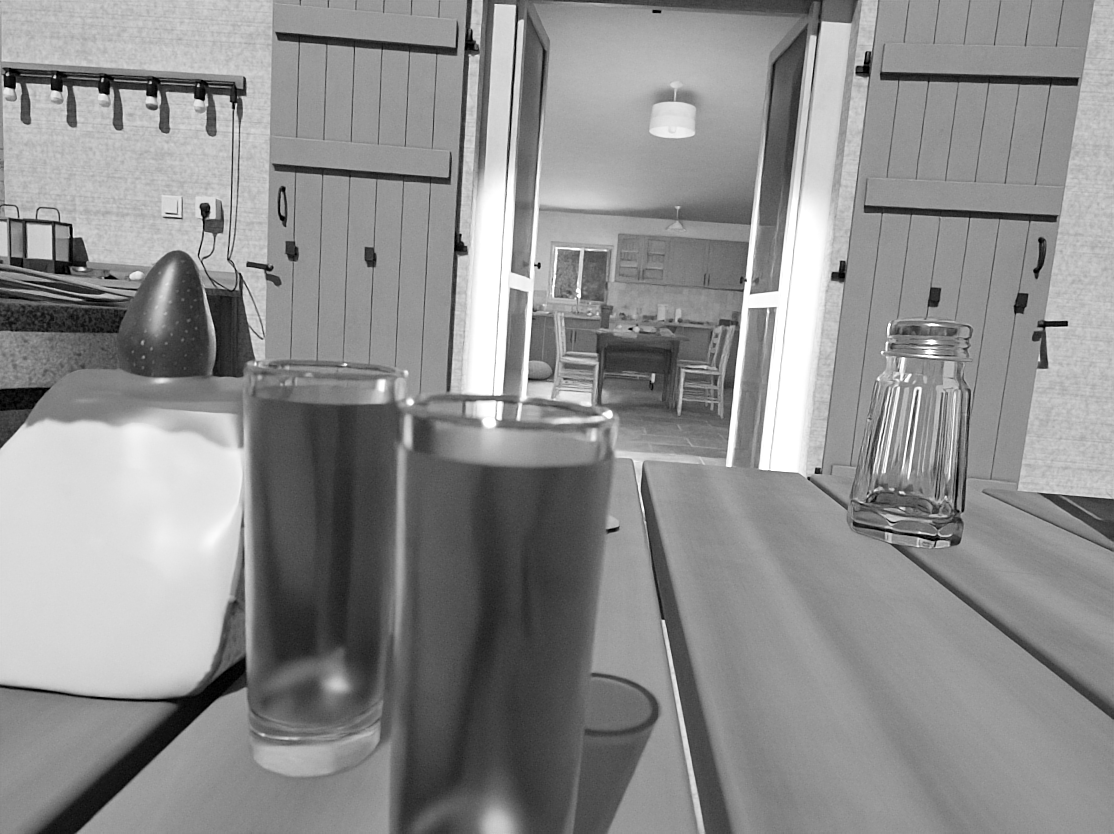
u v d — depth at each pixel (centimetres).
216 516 17.2
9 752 14.5
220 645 16.6
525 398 11.6
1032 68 266.7
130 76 294.0
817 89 292.9
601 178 888.2
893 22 273.4
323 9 278.8
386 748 15.5
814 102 293.5
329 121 286.2
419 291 295.5
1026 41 267.9
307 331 296.4
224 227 302.6
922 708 19.0
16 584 16.7
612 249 1197.7
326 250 292.5
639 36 443.2
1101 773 16.6
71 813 13.5
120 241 305.9
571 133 685.2
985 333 281.3
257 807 13.4
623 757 15.8
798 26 309.8
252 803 13.5
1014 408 282.9
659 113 514.3
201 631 16.4
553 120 645.0
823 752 16.6
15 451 18.1
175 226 303.7
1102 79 276.2
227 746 15.2
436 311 296.7
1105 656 23.2
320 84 284.3
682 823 13.9
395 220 291.7
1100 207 281.8
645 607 24.4
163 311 19.2
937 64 270.9
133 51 296.0
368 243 292.6
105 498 17.2
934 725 18.2
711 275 1157.5
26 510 17.2
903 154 278.1
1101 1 272.9
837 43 290.3
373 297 295.3
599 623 22.8
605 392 915.7
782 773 15.7
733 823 14.2
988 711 19.1
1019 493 49.2
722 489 43.5
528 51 317.3
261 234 302.0
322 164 286.1
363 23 279.8
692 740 19.7
